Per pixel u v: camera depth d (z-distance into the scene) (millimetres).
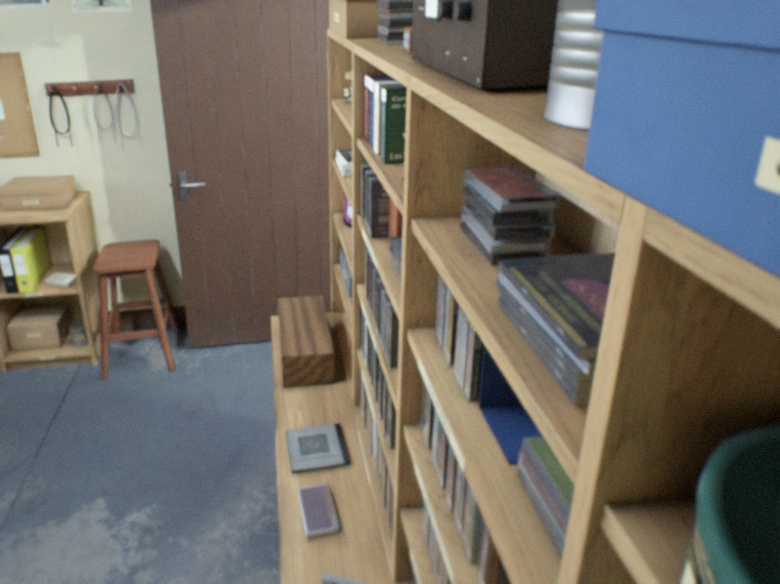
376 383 1169
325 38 2535
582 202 647
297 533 1118
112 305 3022
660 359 306
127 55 2702
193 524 2020
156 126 2827
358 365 1387
